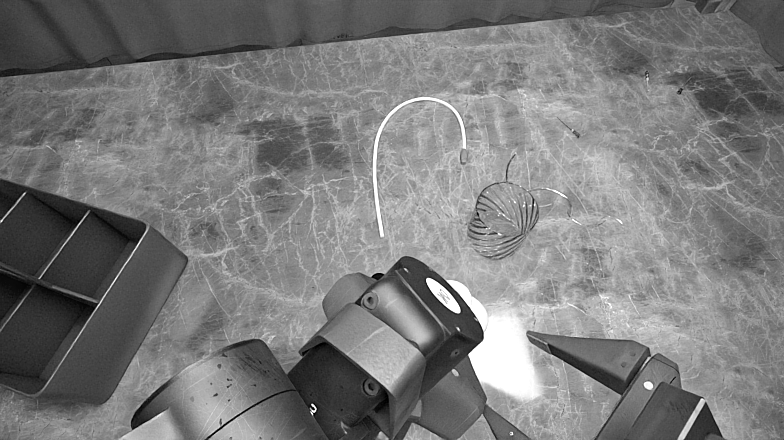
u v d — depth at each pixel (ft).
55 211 1.882
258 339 0.548
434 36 2.628
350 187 2.093
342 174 2.131
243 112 2.337
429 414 0.910
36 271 1.869
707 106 2.332
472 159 2.170
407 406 0.581
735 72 2.457
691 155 2.171
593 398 1.619
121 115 2.334
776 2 2.480
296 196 2.070
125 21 2.346
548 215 2.008
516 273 1.868
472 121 2.293
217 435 0.434
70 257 1.655
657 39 2.600
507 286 1.839
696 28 2.646
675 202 2.037
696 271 1.865
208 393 0.455
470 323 0.665
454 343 0.599
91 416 1.602
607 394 1.626
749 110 2.316
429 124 2.285
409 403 0.583
